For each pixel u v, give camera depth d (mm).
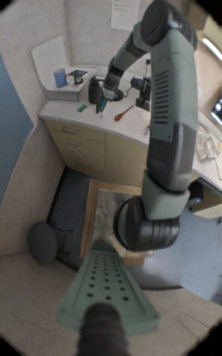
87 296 87
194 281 832
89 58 705
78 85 586
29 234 685
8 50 185
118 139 626
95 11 328
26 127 560
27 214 754
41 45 360
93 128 605
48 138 874
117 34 473
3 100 308
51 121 677
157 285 925
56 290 506
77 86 581
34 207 854
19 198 634
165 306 500
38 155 791
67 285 632
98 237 337
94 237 337
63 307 56
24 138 570
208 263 889
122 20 364
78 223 1229
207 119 626
